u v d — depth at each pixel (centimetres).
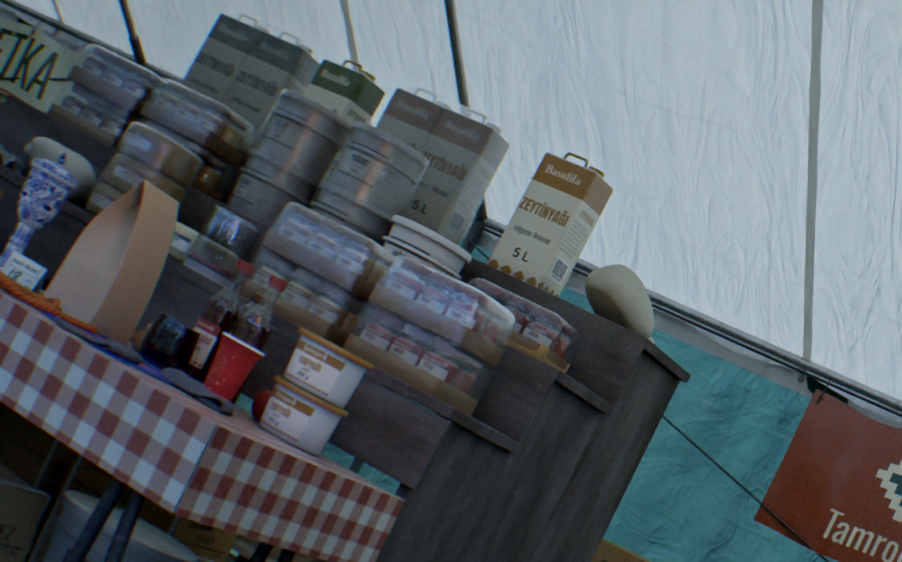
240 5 623.9
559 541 344.4
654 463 599.2
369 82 393.8
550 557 343.2
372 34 599.1
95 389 221.5
